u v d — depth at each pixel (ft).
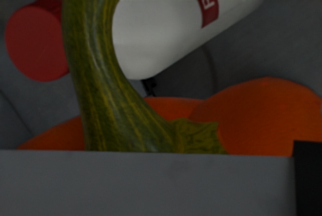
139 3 1.267
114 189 0.249
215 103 0.545
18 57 1.206
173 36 1.289
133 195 0.245
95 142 0.495
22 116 1.996
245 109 0.521
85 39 0.499
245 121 0.512
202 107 0.552
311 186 0.238
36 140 0.568
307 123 0.503
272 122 0.502
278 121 0.501
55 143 0.558
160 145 0.493
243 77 1.709
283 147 0.492
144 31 1.267
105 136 0.492
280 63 1.663
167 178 0.259
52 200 0.241
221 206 0.239
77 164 0.269
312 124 0.504
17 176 0.258
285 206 0.241
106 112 0.494
